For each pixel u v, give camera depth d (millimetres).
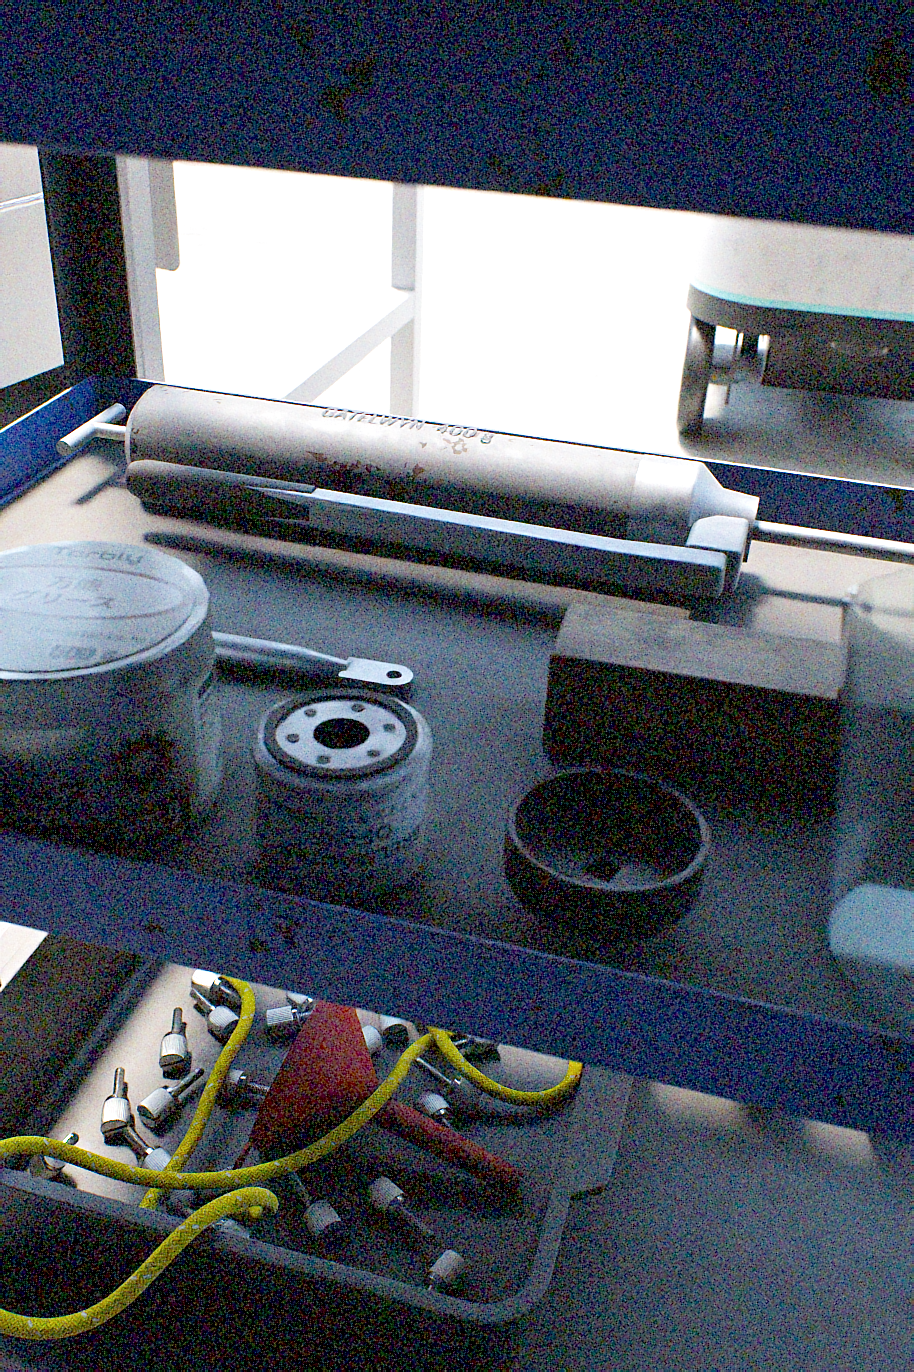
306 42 257
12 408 1703
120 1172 655
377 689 547
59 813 433
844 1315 670
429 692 554
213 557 652
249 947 404
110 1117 733
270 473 665
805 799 500
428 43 251
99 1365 633
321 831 416
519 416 2075
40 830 437
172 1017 807
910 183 241
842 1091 366
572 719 510
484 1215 707
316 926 391
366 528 628
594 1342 652
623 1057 383
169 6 261
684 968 420
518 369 2268
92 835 441
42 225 1454
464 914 438
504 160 258
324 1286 583
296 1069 684
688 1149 753
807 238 1767
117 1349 640
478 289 2683
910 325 1797
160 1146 722
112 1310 561
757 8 233
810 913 445
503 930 432
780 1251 700
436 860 461
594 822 456
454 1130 743
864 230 247
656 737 504
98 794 433
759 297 1821
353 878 426
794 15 232
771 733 491
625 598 632
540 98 251
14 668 410
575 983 374
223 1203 592
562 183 258
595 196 257
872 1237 709
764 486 690
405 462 648
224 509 647
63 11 268
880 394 2057
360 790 407
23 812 433
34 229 1445
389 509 621
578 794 455
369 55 255
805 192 246
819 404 2178
